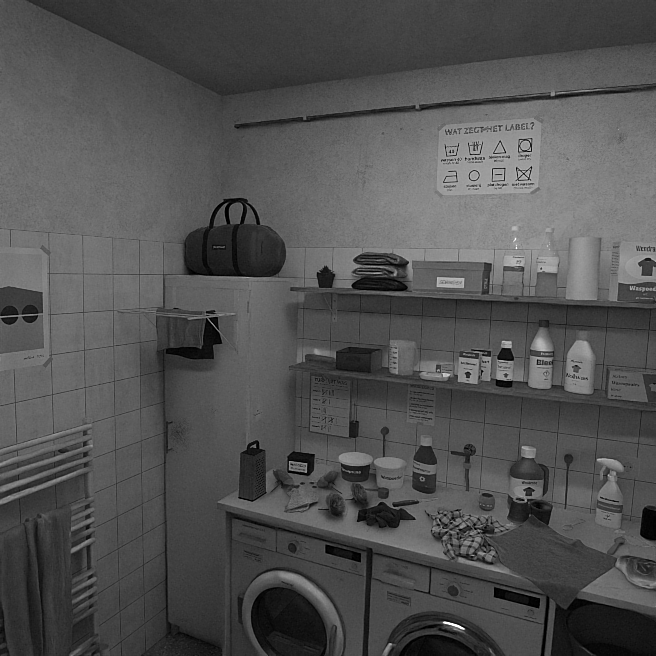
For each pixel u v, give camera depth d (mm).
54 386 2006
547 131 2147
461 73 2270
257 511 2097
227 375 2366
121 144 2213
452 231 2342
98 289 2163
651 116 1987
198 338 2198
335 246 2583
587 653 1721
